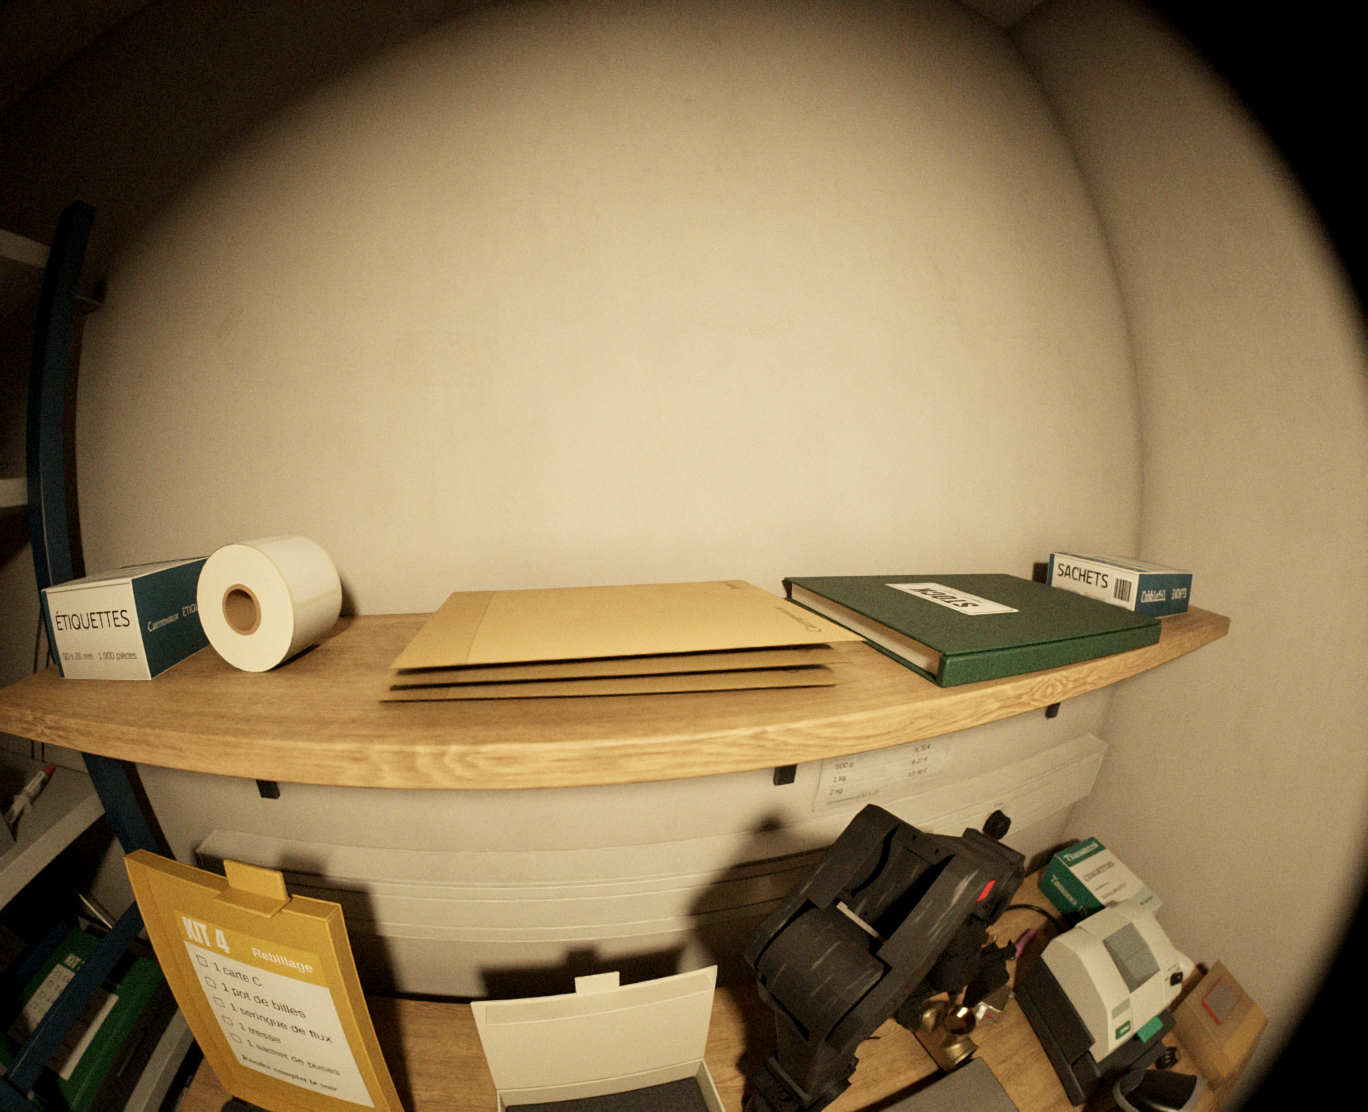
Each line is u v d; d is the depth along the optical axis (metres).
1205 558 0.301
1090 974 0.208
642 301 0.368
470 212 0.341
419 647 0.233
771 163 0.332
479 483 0.398
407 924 0.446
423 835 0.473
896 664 0.247
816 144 0.323
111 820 0.370
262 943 0.261
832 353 0.381
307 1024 0.257
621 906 0.446
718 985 0.561
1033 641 0.204
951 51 0.246
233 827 0.469
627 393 0.386
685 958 0.539
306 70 0.272
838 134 0.318
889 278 0.362
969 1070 0.228
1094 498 0.421
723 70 0.298
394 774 0.191
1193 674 0.325
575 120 0.318
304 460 0.385
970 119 0.290
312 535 0.400
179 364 0.353
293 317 0.354
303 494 0.392
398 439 0.386
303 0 0.223
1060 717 0.495
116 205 0.287
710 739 0.192
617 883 0.438
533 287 0.362
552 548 0.413
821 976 0.172
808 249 0.356
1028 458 0.407
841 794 0.482
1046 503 0.420
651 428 0.393
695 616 0.257
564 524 0.409
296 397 0.372
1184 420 0.301
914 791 0.496
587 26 0.279
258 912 0.227
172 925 0.264
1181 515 0.344
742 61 0.293
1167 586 0.256
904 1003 0.312
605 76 0.303
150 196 0.294
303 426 0.378
